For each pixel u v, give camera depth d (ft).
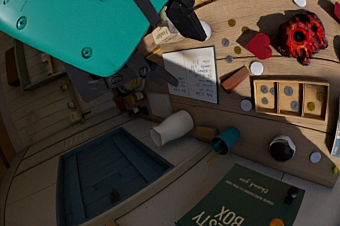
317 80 0.684
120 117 4.379
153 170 2.007
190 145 2.213
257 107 1.233
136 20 0.199
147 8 0.194
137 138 2.833
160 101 2.666
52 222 1.100
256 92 1.179
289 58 0.840
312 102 0.772
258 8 0.850
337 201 0.360
